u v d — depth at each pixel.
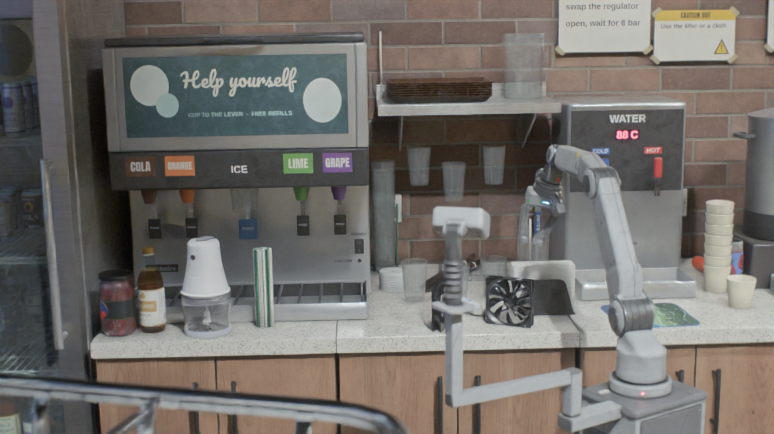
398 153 3.218
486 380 2.577
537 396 2.588
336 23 3.139
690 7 3.154
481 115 3.202
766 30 3.172
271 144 2.622
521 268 2.681
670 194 2.936
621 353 2.047
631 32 3.139
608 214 2.144
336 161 2.634
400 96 2.927
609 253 2.136
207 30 3.134
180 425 2.581
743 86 3.203
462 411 2.591
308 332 2.574
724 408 2.606
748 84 3.202
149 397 1.371
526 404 2.591
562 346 2.544
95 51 2.745
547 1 3.141
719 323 2.583
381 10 3.135
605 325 2.586
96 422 2.675
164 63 2.577
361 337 2.529
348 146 2.628
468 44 3.160
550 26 3.155
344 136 2.623
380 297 2.884
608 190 2.167
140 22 3.125
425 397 2.582
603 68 3.183
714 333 2.547
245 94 2.597
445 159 3.225
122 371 2.551
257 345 2.525
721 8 3.156
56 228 2.506
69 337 2.558
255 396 1.336
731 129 3.228
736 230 3.059
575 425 1.933
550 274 2.686
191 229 2.791
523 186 3.247
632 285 2.094
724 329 2.546
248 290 2.878
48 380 1.408
